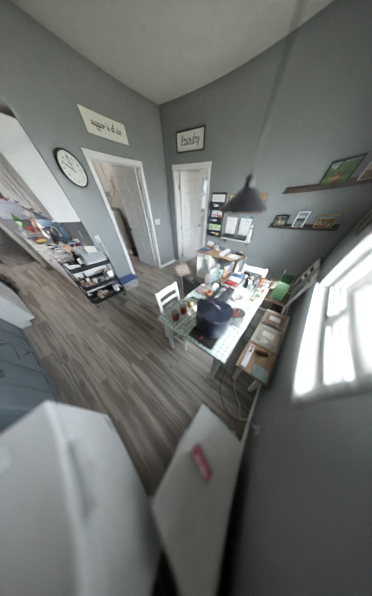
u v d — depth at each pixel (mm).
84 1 1504
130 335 2235
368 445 455
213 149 2373
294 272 2551
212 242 3153
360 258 1360
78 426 943
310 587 497
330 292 1435
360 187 1802
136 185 2850
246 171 2244
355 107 1659
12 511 651
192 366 1845
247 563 760
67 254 2446
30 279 3517
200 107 2278
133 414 1476
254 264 2903
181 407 1511
